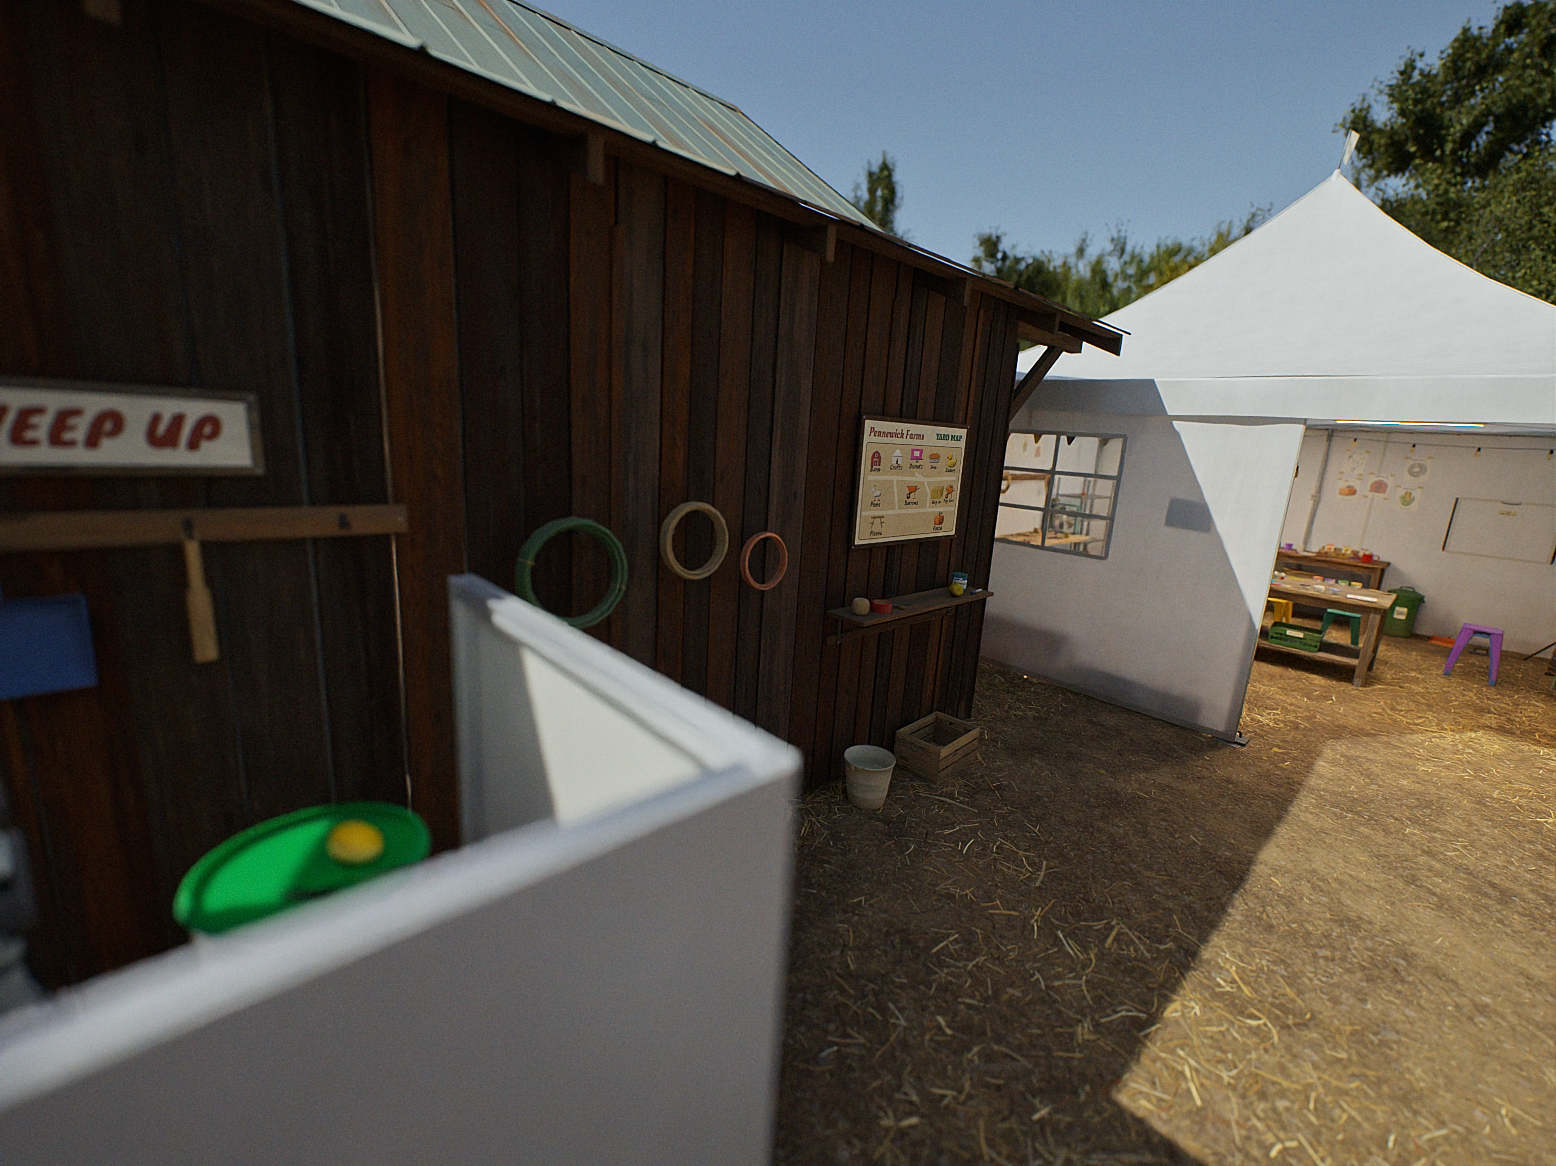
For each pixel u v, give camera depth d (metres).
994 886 2.870
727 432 2.659
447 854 2.202
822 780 3.558
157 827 1.670
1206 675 4.543
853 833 3.185
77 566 1.482
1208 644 4.516
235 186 1.538
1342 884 3.045
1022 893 2.837
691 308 2.433
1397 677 6.177
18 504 1.404
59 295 1.380
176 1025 0.375
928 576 3.877
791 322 2.773
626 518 2.421
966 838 3.206
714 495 2.676
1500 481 7.262
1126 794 3.722
